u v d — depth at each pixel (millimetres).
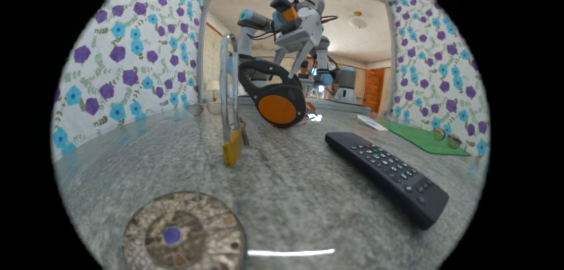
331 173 116
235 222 55
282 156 148
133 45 210
